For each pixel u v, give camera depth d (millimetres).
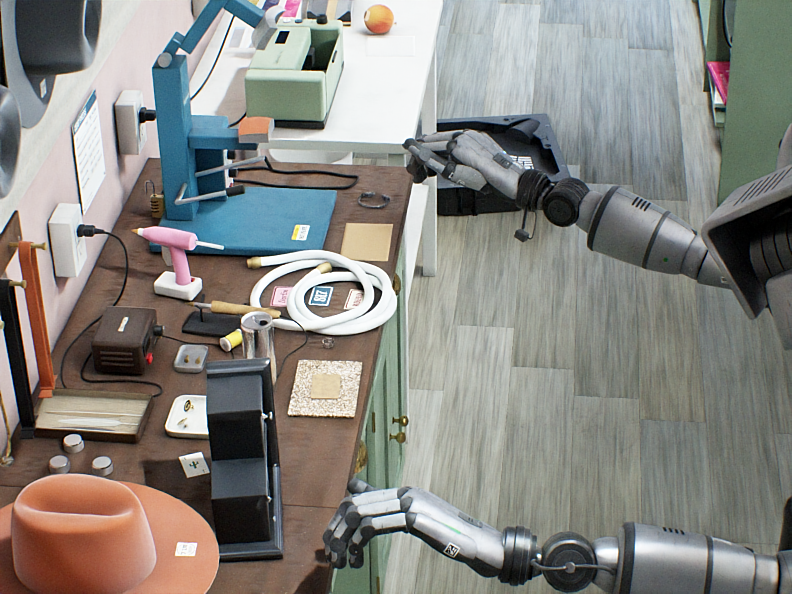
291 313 3206
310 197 3565
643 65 6346
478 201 5354
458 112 6023
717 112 5728
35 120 2901
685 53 6438
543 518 4104
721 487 4189
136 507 2302
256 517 2604
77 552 2256
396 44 4353
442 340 4778
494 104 6074
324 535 2479
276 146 3919
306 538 2669
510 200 3435
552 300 4947
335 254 3339
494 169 3421
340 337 3158
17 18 2749
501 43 6538
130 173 3663
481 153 3433
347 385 3015
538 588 3888
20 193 2850
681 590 2386
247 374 2690
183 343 3150
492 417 4462
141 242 3473
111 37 3373
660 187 5524
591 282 5028
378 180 3682
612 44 6517
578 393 4547
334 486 2780
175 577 2325
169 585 2311
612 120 5950
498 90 6174
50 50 2777
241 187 3330
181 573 2332
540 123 5653
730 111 5213
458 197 5367
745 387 4553
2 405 2708
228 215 3506
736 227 2593
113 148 3512
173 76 3305
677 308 4897
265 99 3910
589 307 4911
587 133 5866
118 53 3511
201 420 2936
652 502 4146
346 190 3646
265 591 2564
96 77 3355
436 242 5041
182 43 3280
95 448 2878
